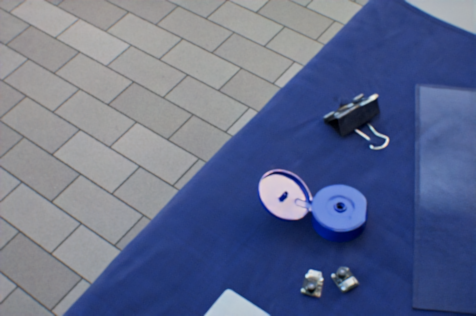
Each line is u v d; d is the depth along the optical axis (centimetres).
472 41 84.0
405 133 75.7
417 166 72.9
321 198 68.8
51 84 212.8
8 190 189.5
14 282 172.5
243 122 201.5
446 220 68.8
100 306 64.0
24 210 185.4
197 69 214.6
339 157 74.0
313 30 223.6
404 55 82.8
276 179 69.1
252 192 71.6
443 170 72.5
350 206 68.2
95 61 218.1
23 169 193.6
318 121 77.0
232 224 69.4
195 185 72.4
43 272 174.1
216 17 228.6
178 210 70.4
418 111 77.4
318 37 221.6
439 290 64.3
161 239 68.2
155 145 197.4
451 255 66.4
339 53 82.5
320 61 82.0
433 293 64.1
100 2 235.0
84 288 171.2
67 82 213.1
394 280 65.3
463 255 66.3
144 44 222.0
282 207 67.6
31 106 207.7
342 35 84.8
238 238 68.5
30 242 179.4
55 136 200.4
